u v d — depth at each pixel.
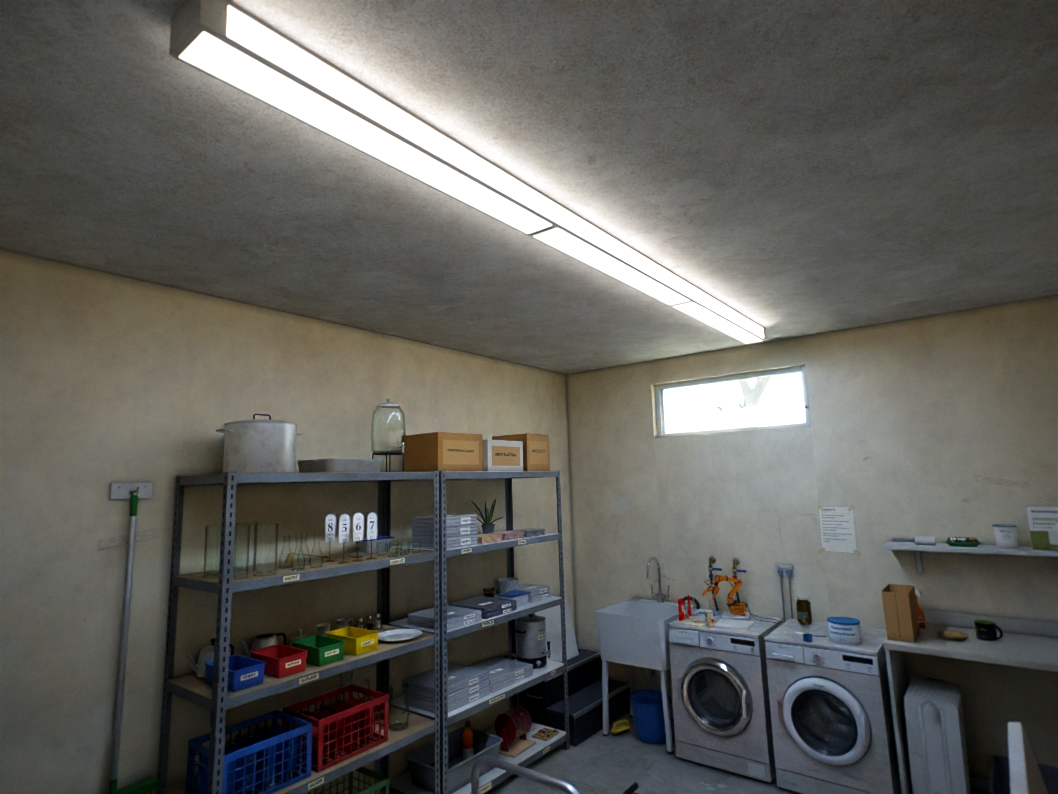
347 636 2.990
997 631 3.454
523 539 3.980
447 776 3.247
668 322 3.782
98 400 2.594
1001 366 3.571
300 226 2.250
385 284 2.919
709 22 1.304
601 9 1.258
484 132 1.682
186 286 2.872
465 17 1.269
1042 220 2.404
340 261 2.607
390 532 3.733
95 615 2.504
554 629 4.784
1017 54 1.441
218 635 2.415
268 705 3.027
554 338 4.116
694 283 3.038
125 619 2.537
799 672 3.500
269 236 2.332
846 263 2.818
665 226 2.342
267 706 3.022
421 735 3.142
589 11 1.263
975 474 3.597
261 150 1.742
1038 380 3.463
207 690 2.510
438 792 3.187
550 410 5.249
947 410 3.711
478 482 4.420
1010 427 3.519
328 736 2.769
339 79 1.408
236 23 1.218
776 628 3.832
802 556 4.135
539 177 1.938
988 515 3.542
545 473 4.255
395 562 3.125
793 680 3.515
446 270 2.752
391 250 2.501
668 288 2.840
